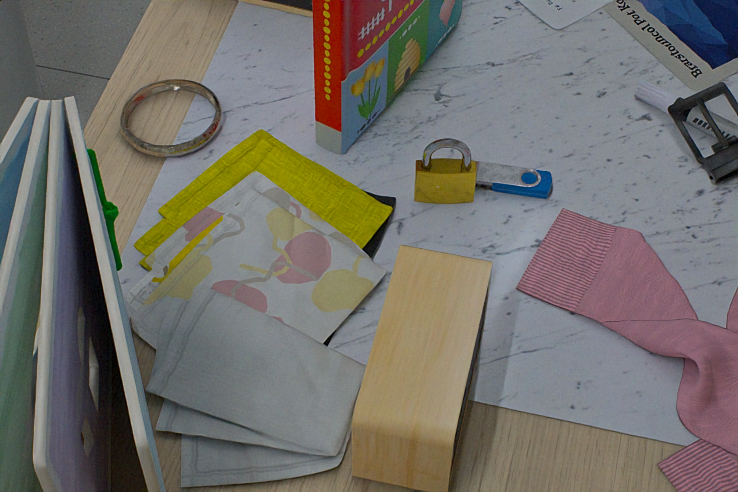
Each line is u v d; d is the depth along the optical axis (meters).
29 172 0.650
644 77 0.950
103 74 2.226
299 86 0.942
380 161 0.897
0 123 1.878
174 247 0.840
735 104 0.900
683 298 0.816
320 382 0.771
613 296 0.824
